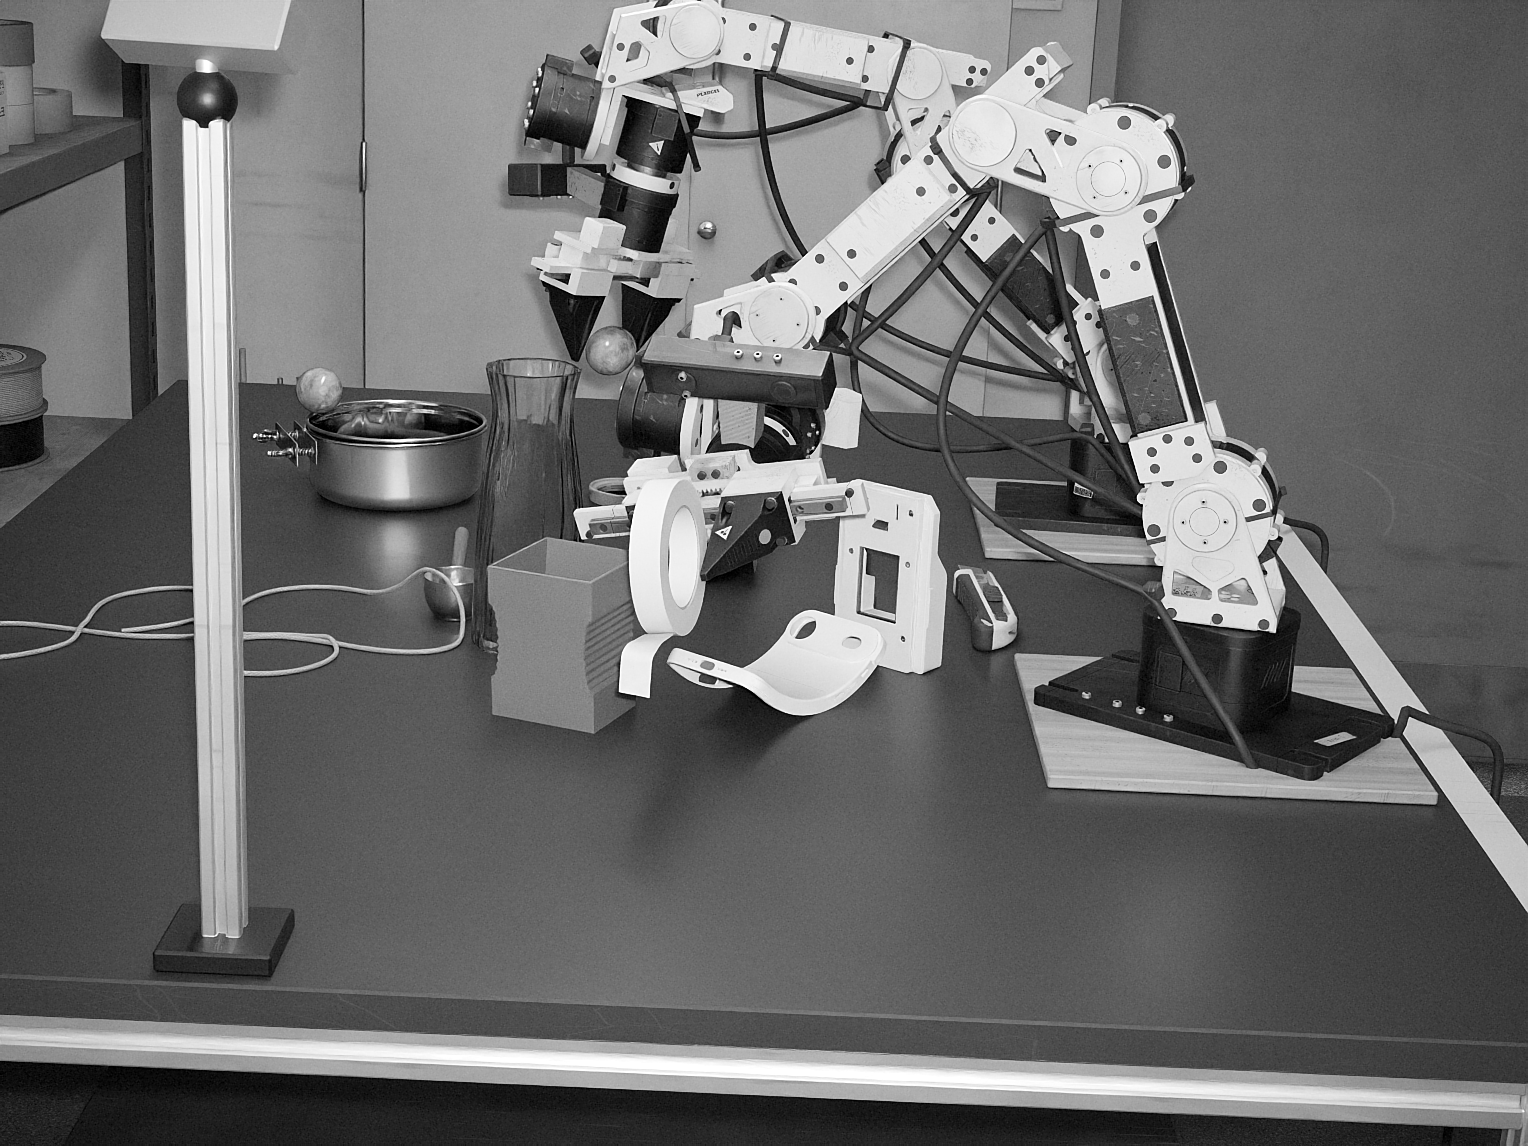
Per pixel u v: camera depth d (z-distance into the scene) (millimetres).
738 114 2995
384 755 1520
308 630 1754
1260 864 1413
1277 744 1556
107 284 3534
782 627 1811
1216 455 1555
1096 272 1541
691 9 1912
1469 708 3783
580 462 2274
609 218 1976
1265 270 3599
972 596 1843
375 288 3068
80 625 1720
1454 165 3548
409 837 1396
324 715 1585
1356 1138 2666
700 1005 1208
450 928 1281
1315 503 3698
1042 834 1443
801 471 1555
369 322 3081
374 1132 2139
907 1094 1230
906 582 1703
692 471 1563
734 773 1517
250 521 2027
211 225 1129
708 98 1955
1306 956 1294
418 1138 2133
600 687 1575
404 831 1404
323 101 3451
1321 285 3603
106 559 1902
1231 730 1541
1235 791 1514
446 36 2977
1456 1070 1211
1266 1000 1241
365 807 1436
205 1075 2224
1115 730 1597
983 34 2960
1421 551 3715
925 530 1692
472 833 1406
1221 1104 1229
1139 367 1544
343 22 3419
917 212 1558
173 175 3486
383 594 1846
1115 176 1512
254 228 3505
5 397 3102
